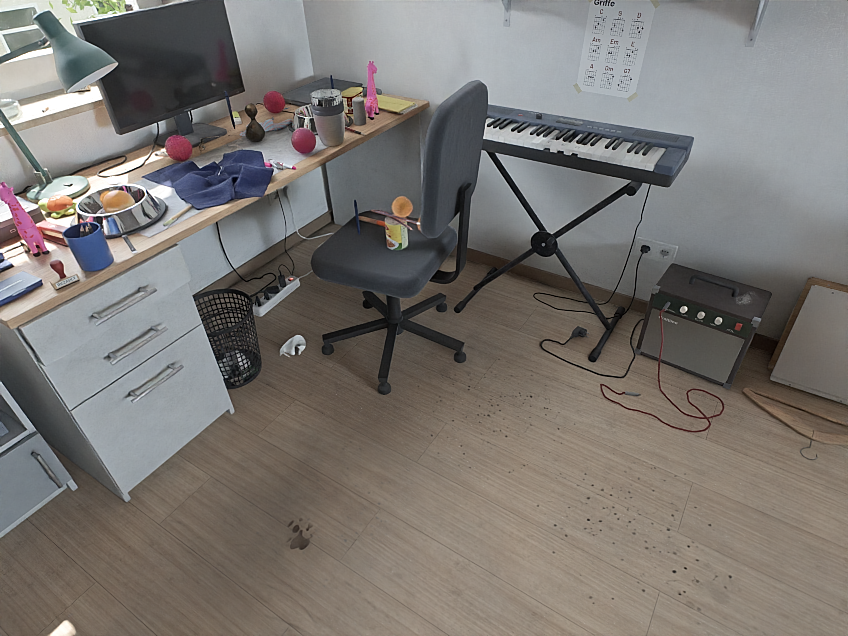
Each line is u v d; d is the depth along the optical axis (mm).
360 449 1821
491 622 1390
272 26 2352
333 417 1934
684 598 1424
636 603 1417
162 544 1584
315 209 2945
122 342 1483
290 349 2194
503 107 2057
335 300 2478
